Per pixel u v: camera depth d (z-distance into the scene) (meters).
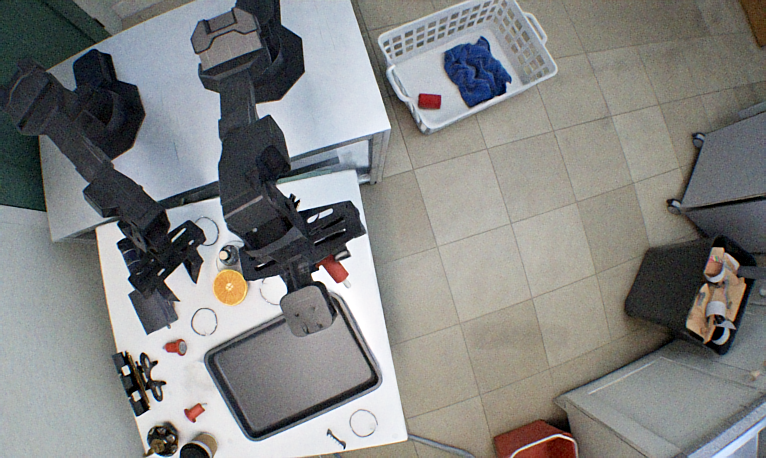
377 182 1.750
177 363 0.899
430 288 1.768
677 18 1.860
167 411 0.893
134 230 0.616
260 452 0.895
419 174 1.787
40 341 0.863
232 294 0.877
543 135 1.807
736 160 1.417
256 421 0.894
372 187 1.780
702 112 1.837
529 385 1.758
